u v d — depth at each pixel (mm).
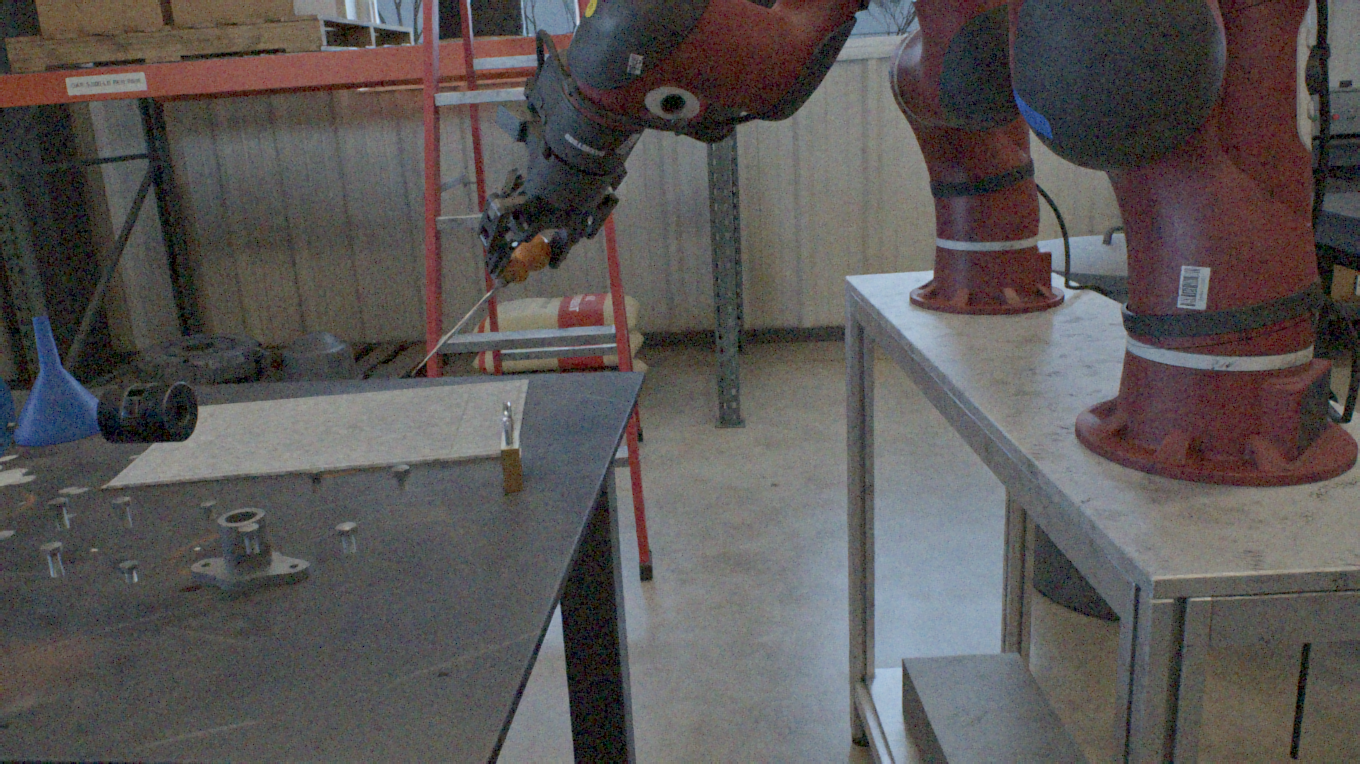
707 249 4748
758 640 2258
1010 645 1818
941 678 1639
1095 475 811
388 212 4877
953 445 3351
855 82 4476
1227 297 778
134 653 669
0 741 583
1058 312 1349
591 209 1005
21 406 1286
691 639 2281
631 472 2567
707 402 3976
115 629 702
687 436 3604
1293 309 774
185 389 748
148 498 942
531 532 813
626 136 855
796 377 4231
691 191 4685
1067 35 626
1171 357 812
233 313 5108
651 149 4655
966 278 1392
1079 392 1017
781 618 2344
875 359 4422
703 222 4716
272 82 3537
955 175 1379
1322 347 2381
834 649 2203
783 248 4705
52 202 4603
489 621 679
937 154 1390
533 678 2170
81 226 4797
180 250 4842
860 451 1734
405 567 767
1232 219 773
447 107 4711
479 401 1162
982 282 1382
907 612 2334
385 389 1252
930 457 3260
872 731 1698
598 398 1157
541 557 768
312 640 670
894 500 2950
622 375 1244
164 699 614
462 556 779
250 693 614
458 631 669
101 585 771
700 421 3756
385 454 1006
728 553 2686
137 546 837
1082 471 821
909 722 1674
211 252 5035
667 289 4815
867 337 1675
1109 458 839
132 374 5026
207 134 4877
